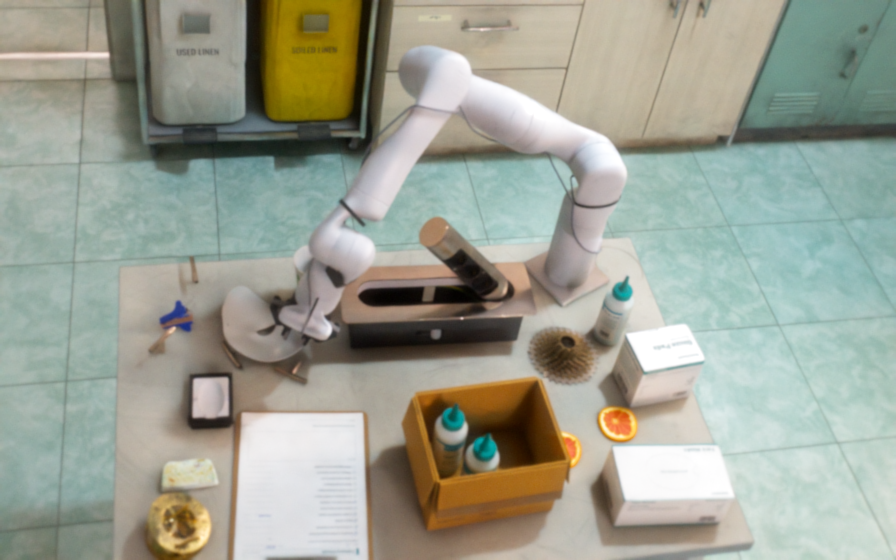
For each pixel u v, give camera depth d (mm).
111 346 2903
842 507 2834
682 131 3637
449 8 3108
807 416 3028
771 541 2737
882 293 3403
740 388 3068
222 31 3145
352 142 3521
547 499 1795
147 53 3535
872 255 3518
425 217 3388
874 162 3856
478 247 2279
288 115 3407
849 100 3729
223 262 2164
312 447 1889
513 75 3327
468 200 3465
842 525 2796
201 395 1923
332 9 3167
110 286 3045
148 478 1814
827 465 2920
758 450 2927
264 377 1984
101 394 2796
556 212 3476
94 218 3215
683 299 3280
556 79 3371
